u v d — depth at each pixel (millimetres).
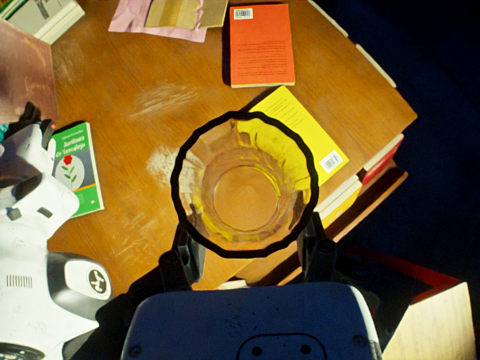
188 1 673
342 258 142
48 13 639
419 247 1414
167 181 636
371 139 617
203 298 117
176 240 167
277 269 829
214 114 645
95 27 694
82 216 641
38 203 279
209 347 95
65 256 295
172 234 623
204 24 659
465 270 1379
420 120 1484
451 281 594
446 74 1500
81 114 668
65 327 261
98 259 628
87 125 654
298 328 99
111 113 663
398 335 558
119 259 625
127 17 689
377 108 624
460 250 1394
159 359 93
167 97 657
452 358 541
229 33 665
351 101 629
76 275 290
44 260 276
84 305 283
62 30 694
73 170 639
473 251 1386
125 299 136
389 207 1448
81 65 684
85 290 290
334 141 622
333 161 605
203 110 648
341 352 89
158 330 104
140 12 688
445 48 1517
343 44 644
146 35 679
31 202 273
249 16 649
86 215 641
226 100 647
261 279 829
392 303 118
